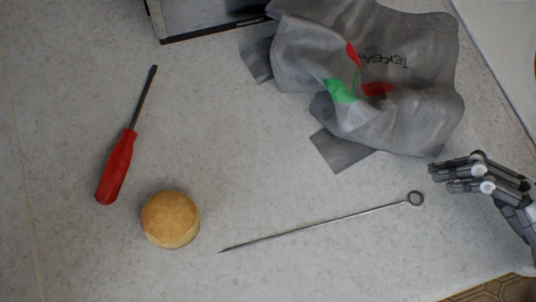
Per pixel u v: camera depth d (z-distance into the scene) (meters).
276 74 0.573
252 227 0.519
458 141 0.575
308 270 0.505
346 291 0.500
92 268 0.493
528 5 0.653
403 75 0.600
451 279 0.511
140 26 0.610
